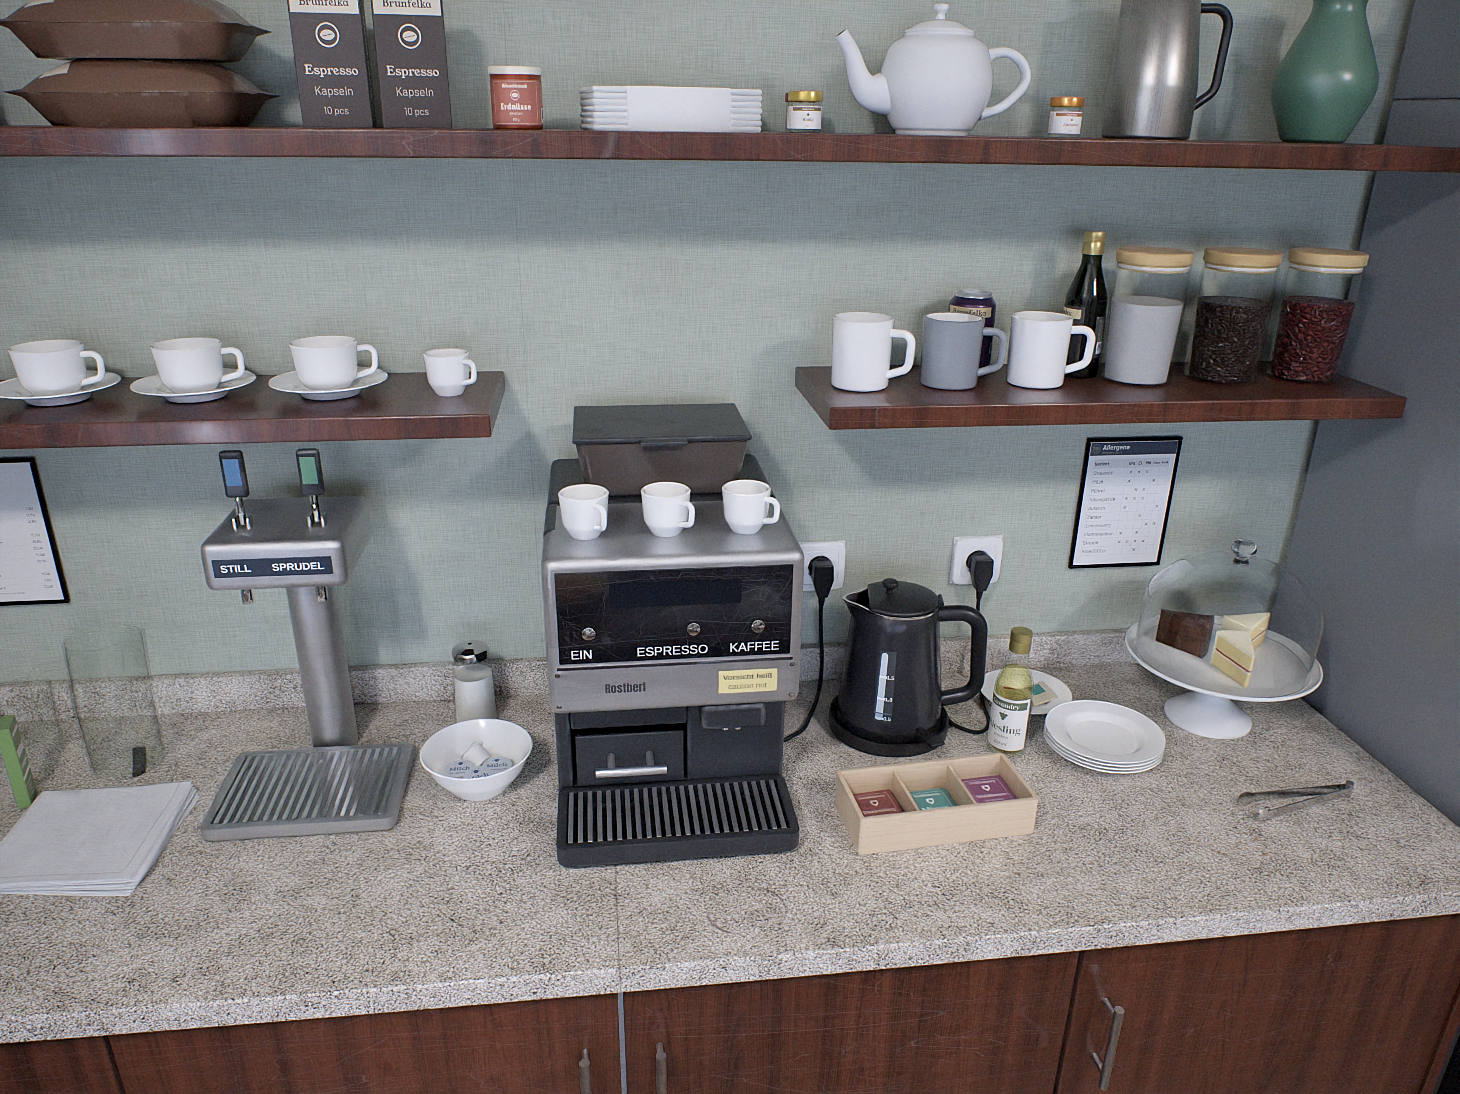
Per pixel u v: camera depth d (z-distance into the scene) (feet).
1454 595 4.595
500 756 4.733
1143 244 5.028
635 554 3.848
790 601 3.963
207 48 3.715
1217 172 4.940
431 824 4.452
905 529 5.447
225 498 4.916
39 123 4.223
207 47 3.713
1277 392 4.689
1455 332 4.533
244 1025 3.680
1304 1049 4.487
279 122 4.340
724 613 3.945
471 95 4.397
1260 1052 4.455
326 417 4.061
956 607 4.951
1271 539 5.768
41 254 4.410
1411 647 4.856
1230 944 4.175
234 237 4.487
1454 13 4.458
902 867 4.240
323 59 3.868
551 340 4.835
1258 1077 4.517
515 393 4.907
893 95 4.150
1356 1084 4.628
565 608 3.851
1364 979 4.365
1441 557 4.660
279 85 4.287
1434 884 4.176
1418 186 4.703
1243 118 4.858
